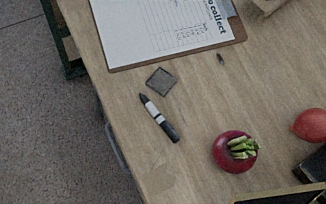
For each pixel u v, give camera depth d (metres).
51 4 1.453
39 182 1.636
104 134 1.722
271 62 0.913
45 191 1.625
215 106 0.868
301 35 0.943
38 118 1.731
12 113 1.732
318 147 0.848
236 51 0.918
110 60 0.888
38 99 1.761
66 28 1.506
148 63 0.892
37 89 1.777
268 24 0.948
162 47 0.906
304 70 0.911
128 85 0.874
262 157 0.833
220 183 0.810
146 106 0.845
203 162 0.823
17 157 1.667
